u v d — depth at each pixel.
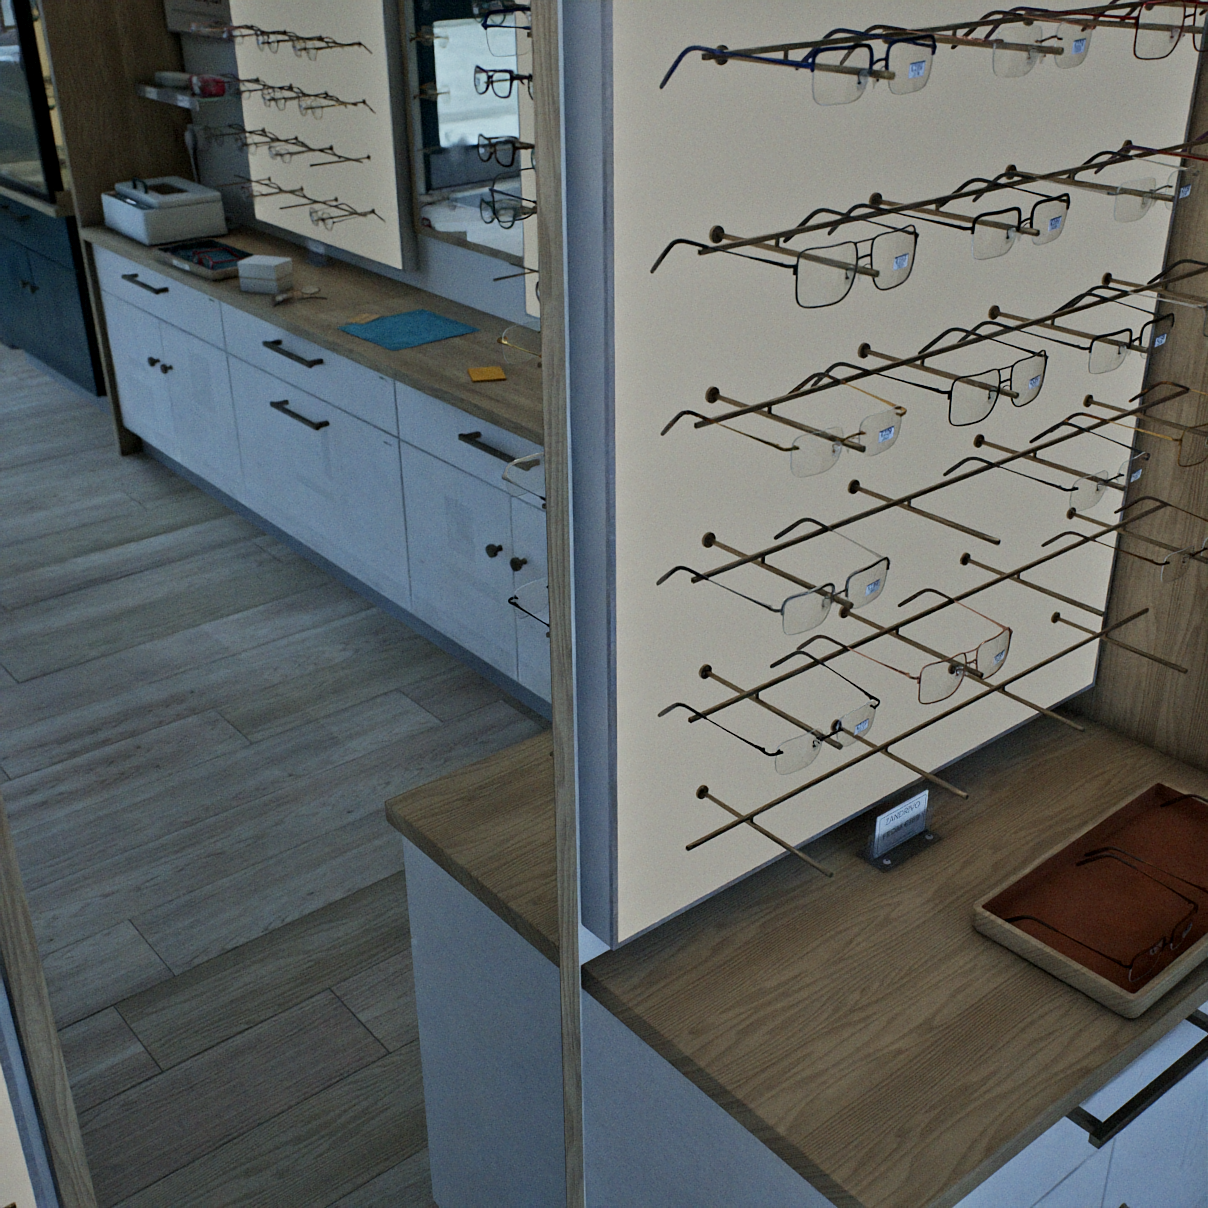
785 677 1.323
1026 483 1.597
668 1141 1.443
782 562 1.376
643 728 1.332
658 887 1.431
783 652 1.426
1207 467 1.653
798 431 1.325
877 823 1.600
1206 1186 1.773
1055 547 1.683
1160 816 1.685
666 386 1.200
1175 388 1.655
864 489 1.391
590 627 1.282
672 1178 1.458
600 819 1.365
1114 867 1.601
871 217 1.180
